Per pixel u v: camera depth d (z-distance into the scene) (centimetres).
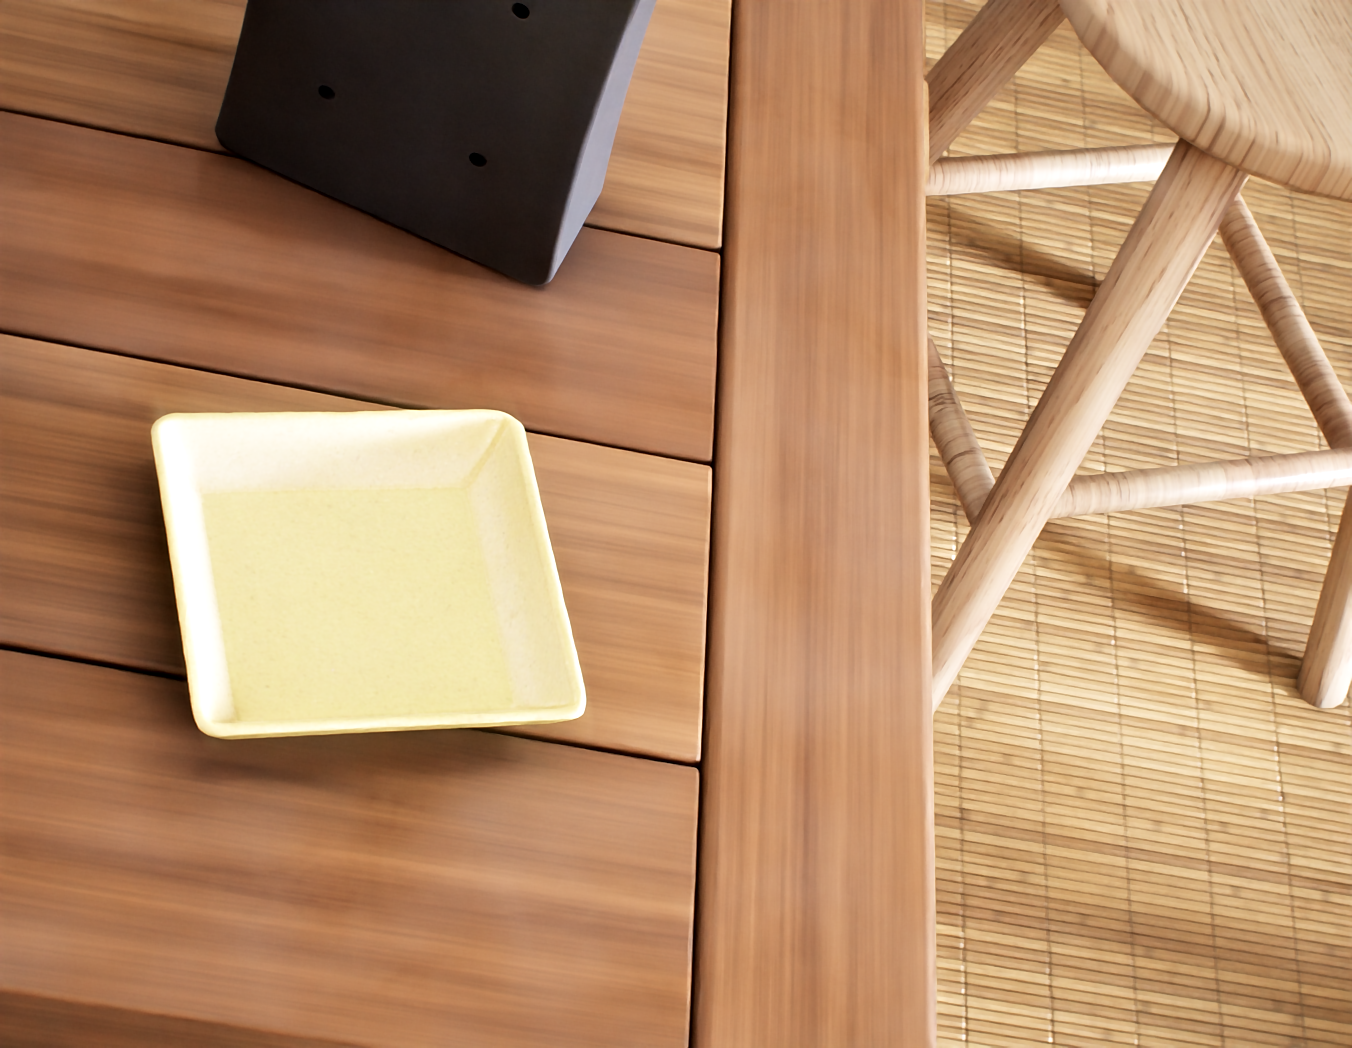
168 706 68.6
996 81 154.8
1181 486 155.4
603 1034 66.3
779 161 83.3
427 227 78.1
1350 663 170.6
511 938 67.2
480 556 72.4
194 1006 64.4
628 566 73.9
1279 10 140.4
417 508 72.8
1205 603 175.8
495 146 75.4
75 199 76.6
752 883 69.4
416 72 74.5
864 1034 67.8
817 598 74.7
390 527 72.3
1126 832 164.9
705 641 73.2
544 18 71.9
